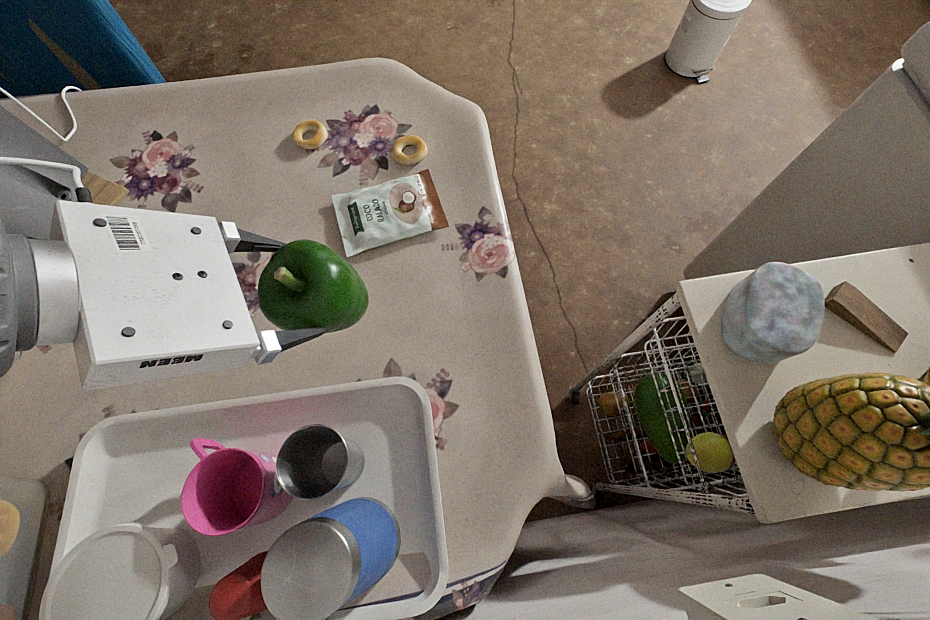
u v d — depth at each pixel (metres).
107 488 0.538
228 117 0.756
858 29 1.967
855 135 0.802
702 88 1.846
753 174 1.685
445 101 0.763
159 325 0.254
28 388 0.586
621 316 1.474
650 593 0.486
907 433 0.387
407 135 0.742
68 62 0.953
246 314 0.295
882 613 0.358
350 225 0.663
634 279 1.523
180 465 0.548
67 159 0.669
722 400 0.542
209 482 0.487
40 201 0.627
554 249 1.566
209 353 0.268
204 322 0.273
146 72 0.969
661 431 0.929
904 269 0.607
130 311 0.248
